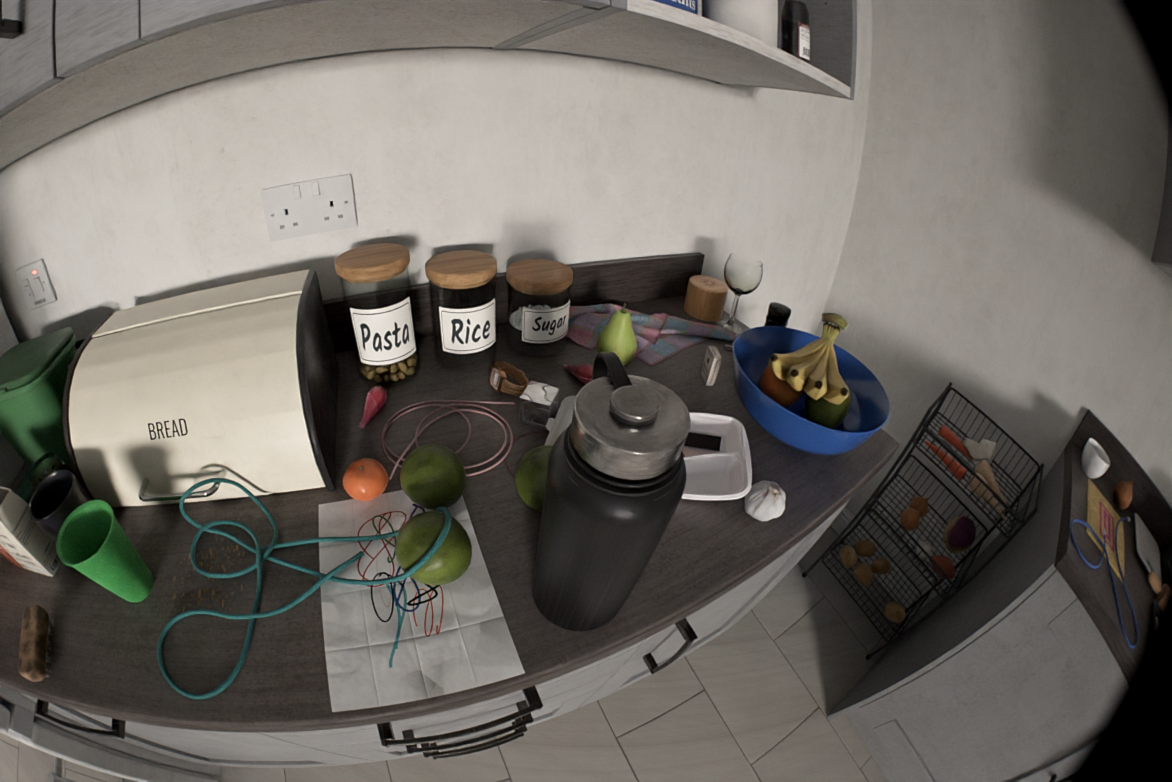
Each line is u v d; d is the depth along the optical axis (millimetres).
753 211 863
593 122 647
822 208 945
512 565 369
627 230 784
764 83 520
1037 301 392
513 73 567
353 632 302
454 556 318
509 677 271
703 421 500
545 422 531
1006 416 513
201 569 329
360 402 589
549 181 684
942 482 723
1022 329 453
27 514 249
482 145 618
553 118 625
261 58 381
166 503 397
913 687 374
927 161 665
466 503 436
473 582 353
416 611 325
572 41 455
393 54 501
